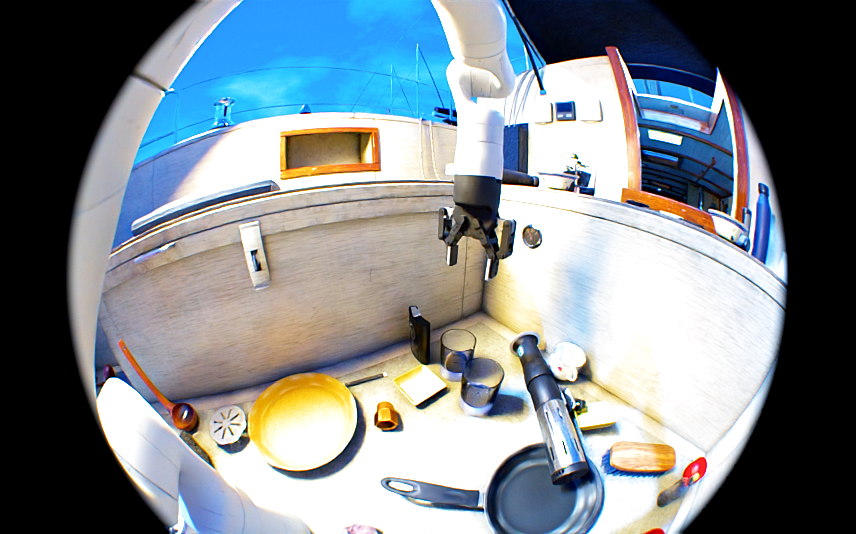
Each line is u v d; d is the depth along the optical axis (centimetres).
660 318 26.0
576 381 42.2
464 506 20.8
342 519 17.3
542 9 42.2
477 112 24.3
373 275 48.7
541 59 72.7
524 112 95.5
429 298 60.1
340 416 35.9
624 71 36.7
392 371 49.4
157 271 20.1
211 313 30.0
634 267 30.5
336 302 45.8
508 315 64.3
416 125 90.0
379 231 45.8
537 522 15.5
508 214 56.3
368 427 35.0
